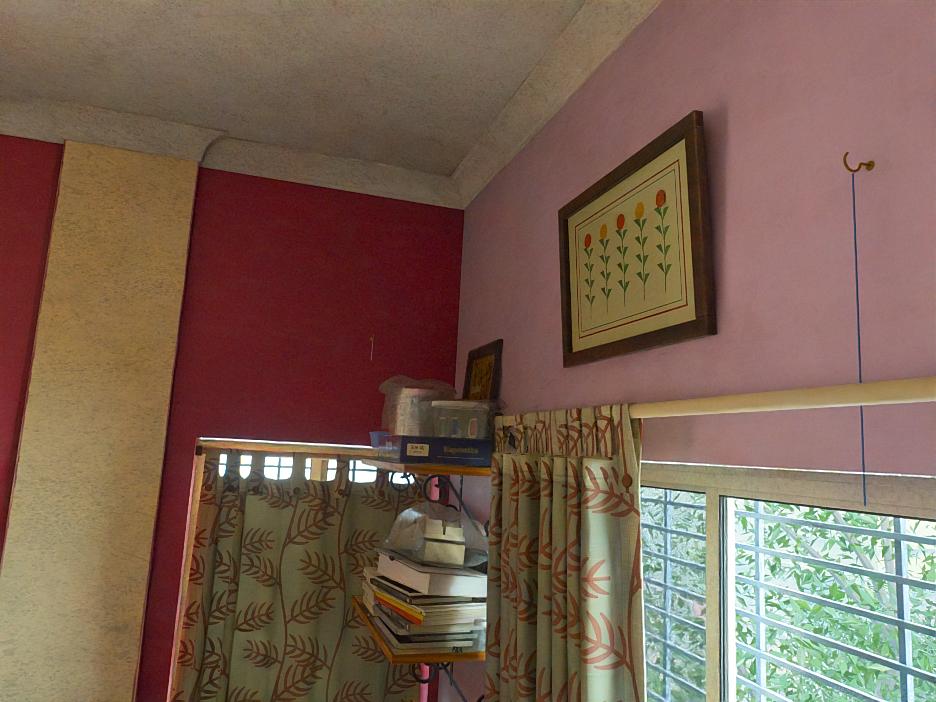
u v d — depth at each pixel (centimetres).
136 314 223.7
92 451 214.6
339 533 242.4
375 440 230.3
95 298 220.6
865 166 89.0
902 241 82.7
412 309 257.8
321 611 236.4
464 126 219.7
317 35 175.0
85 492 212.6
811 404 81.4
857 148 90.5
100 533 212.4
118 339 221.1
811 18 100.7
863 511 94.9
